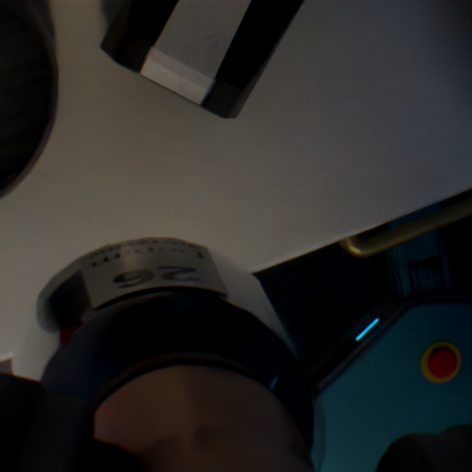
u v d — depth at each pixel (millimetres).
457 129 333
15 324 290
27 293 292
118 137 303
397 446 55
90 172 300
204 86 245
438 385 941
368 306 1202
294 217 316
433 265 982
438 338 944
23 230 293
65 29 301
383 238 417
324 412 909
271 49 276
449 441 52
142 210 303
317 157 319
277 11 282
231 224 310
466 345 951
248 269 311
